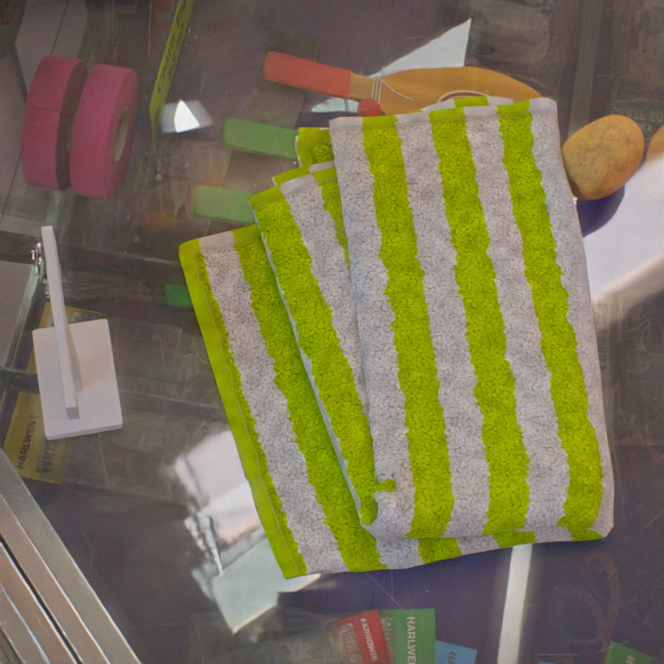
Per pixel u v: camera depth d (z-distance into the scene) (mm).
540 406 778
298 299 806
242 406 802
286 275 812
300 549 765
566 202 829
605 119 836
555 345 797
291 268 814
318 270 813
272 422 797
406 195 824
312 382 790
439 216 820
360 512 754
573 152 832
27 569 767
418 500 745
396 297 800
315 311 803
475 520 748
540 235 825
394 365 785
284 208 829
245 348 815
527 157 839
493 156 840
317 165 852
